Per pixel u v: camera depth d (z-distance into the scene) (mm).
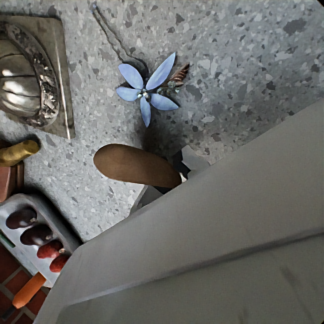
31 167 286
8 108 171
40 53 158
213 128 144
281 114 121
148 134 170
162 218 72
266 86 118
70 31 153
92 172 230
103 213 265
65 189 276
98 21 137
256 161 54
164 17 122
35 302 614
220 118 138
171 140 164
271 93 118
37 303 618
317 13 94
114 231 97
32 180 305
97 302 74
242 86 123
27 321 581
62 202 299
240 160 59
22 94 162
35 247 450
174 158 118
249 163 55
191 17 116
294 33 101
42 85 169
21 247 431
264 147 55
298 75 109
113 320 61
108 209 255
